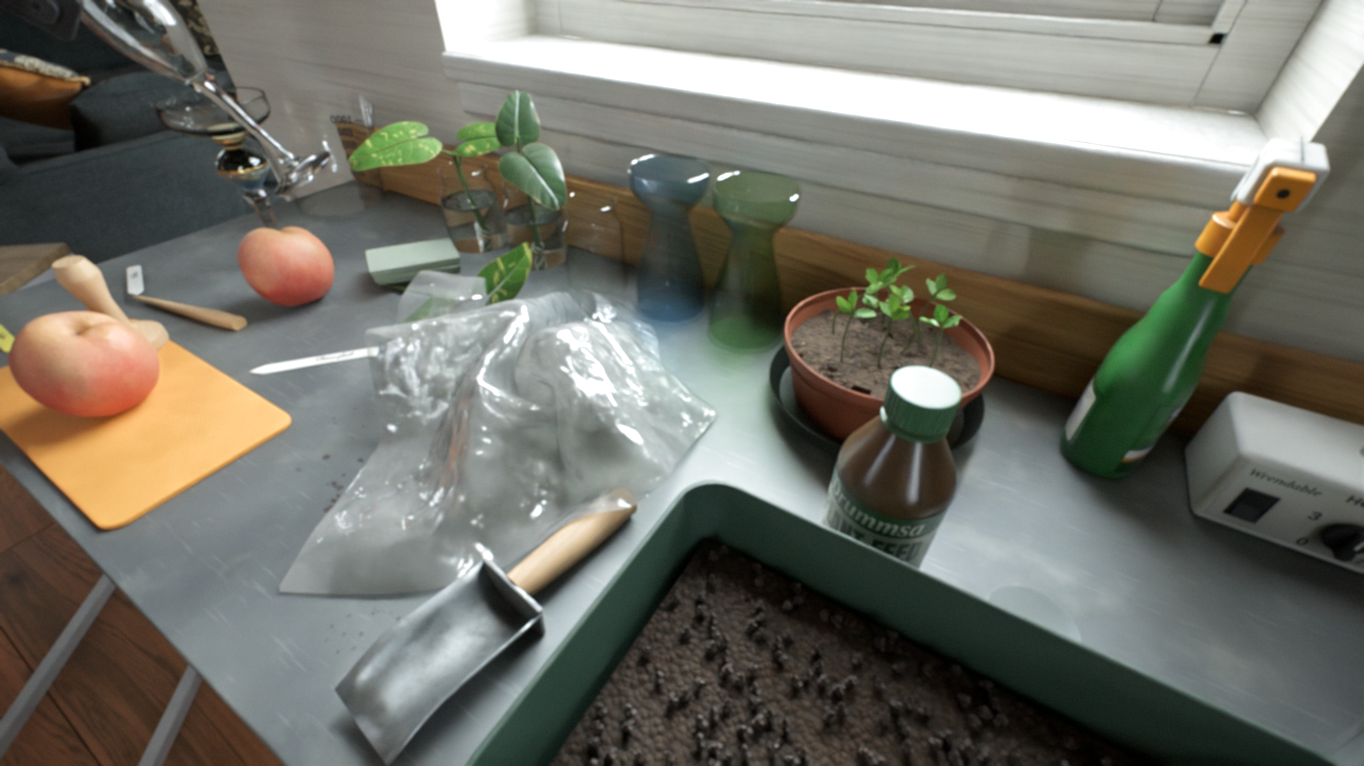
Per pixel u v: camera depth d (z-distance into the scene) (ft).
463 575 1.064
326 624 1.066
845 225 1.785
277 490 1.315
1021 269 1.586
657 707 0.762
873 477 0.886
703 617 0.861
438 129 2.537
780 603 0.879
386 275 1.973
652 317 1.895
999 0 1.760
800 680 0.790
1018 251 1.565
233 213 7.537
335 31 2.544
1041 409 1.546
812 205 1.807
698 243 1.962
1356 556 1.134
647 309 1.934
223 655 1.021
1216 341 1.328
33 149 7.527
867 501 0.899
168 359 1.683
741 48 2.166
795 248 1.775
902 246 1.726
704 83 1.818
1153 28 1.563
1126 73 1.639
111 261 2.187
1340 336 1.306
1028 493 1.318
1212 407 1.406
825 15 1.962
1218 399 1.390
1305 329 1.332
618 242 2.157
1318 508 1.124
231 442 1.418
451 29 2.246
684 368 1.680
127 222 6.579
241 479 1.341
